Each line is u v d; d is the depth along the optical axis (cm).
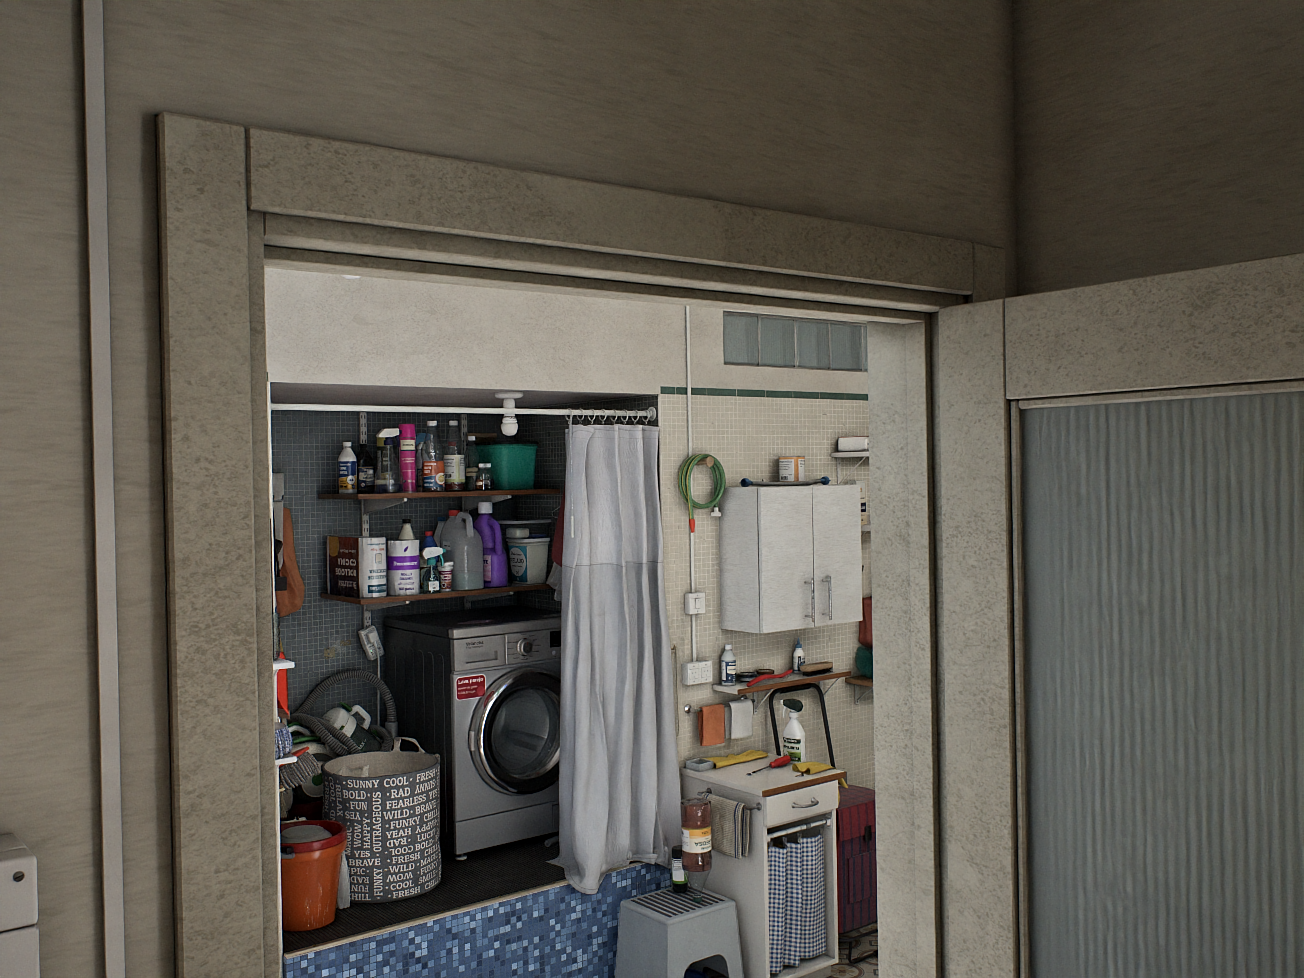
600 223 120.7
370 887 404.7
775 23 137.7
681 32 129.2
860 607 485.1
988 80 161.5
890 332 165.7
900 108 150.7
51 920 91.3
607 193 121.2
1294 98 136.3
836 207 143.6
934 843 160.3
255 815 99.2
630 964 423.1
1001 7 163.3
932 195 154.4
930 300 153.7
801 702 462.1
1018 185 164.6
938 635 160.4
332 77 105.3
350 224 106.0
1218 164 143.1
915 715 162.1
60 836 91.7
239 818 98.4
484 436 508.0
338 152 103.9
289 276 366.3
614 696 437.5
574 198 118.8
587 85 121.7
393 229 108.5
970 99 159.2
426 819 414.4
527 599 527.0
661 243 125.4
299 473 473.3
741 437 478.1
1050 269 161.0
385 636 486.8
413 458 473.1
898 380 164.8
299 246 106.6
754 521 454.9
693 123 130.2
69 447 92.2
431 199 109.3
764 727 484.9
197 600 96.4
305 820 402.7
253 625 99.2
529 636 463.4
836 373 511.1
